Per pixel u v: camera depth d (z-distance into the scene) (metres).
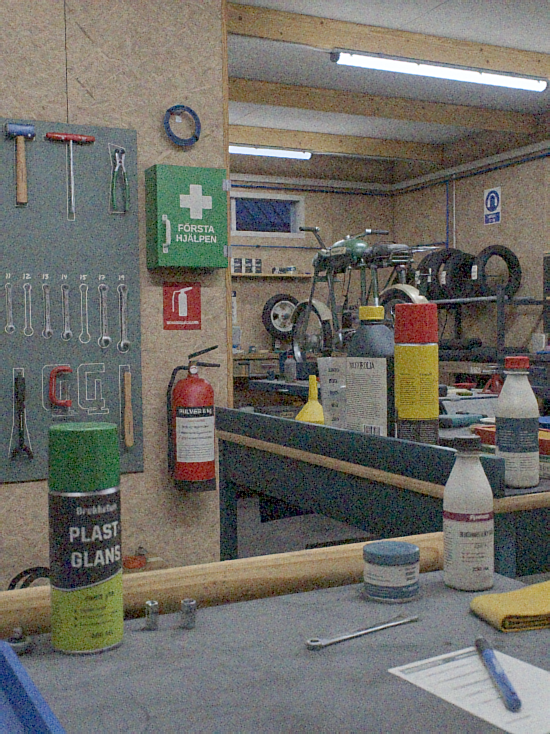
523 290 7.115
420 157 7.904
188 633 0.820
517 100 6.504
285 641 0.795
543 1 4.555
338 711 0.648
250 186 8.026
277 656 0.759
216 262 3.207
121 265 3.174
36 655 0.770
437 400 1.282
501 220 7.328
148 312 3.240
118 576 0.787
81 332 3.119
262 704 0.662
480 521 0.932
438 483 1.155
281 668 0.732
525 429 1.092
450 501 0.942
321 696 0.675
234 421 1.764
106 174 3.141
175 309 3.282
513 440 1.094
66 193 3.081
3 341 3.004
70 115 3.094
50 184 3.056
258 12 4.565
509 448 1.097
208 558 3.374
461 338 7.650
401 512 1.247
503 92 6.279
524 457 1.093
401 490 1.246
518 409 1.092
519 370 1.104
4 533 3.040
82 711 0.654
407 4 4.563
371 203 8.655
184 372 3.308
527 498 1.071
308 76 5.812
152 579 0.873
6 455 3.020
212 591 0.901
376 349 1.341
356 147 7.612
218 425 1.842
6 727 0.621
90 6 3.114
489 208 7.456
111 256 3.158
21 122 3.008
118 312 3.175
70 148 3.055
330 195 8.452
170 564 3.307
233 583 0.911
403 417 1.276
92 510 0.764
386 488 1.280
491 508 0.941
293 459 1.548
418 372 1.264
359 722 0.629
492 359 6.809
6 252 2.999
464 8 4.633
